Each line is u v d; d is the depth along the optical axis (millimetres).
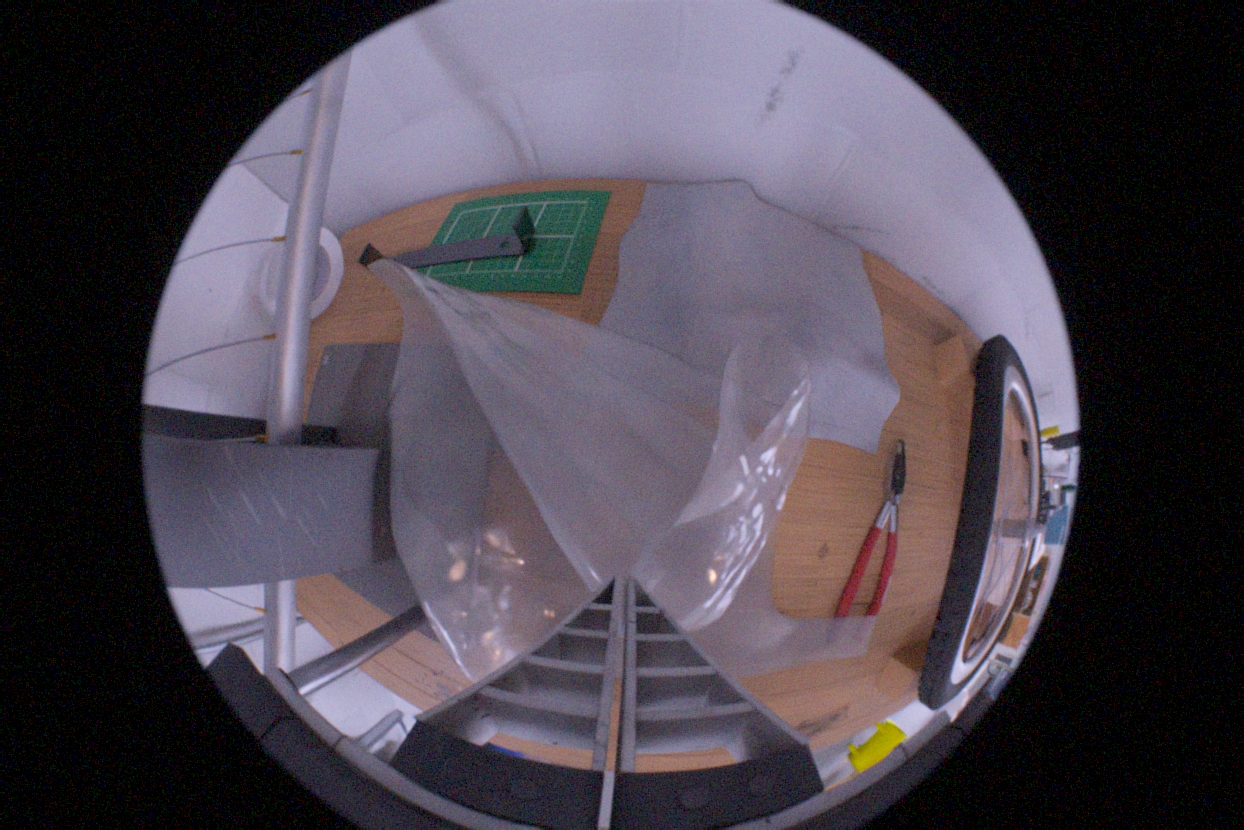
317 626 188
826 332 173
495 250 210
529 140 183
